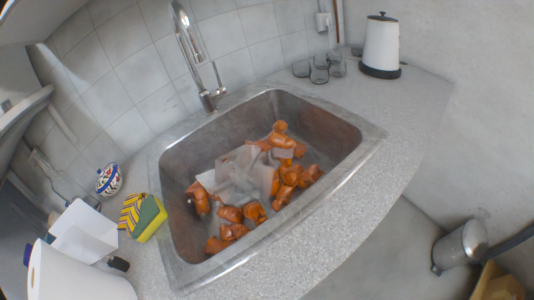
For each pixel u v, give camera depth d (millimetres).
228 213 424
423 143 297
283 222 259
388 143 321
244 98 563
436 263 616
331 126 451
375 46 457
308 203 272
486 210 421
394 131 340
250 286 197
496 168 342
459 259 435
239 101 555
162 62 422
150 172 404
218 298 187
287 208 274
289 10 552
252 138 641
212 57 513
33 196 184
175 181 485
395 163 285
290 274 202
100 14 203
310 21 632
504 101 229
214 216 473
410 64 586
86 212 222
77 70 239
